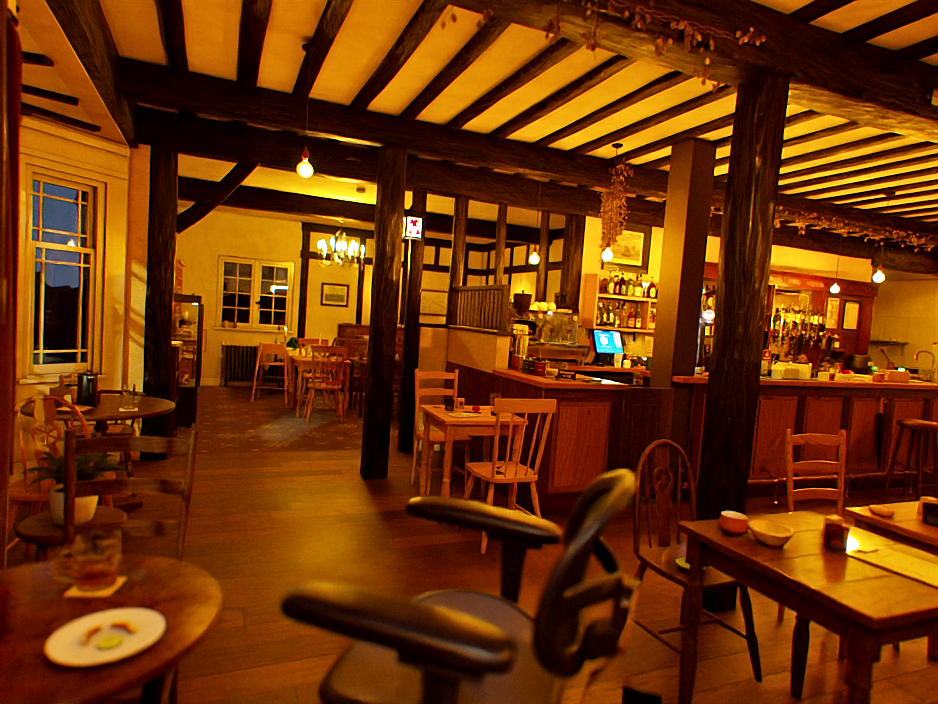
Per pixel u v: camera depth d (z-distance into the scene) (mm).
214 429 6507
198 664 2338
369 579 3156
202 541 3505
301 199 7568
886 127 3504
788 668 2610
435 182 5914
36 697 1024
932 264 9180
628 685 2394
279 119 4369
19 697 1022
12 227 1788
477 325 5600
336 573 3200
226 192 5235
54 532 2099
